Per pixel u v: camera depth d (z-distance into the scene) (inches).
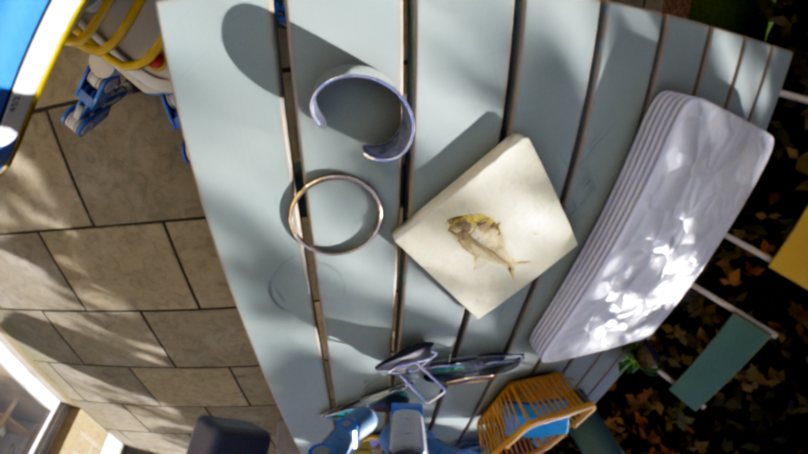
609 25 7.12
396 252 9.99
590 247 10.69
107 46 17.78
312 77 7.21
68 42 16.04
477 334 12.87
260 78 7.08
